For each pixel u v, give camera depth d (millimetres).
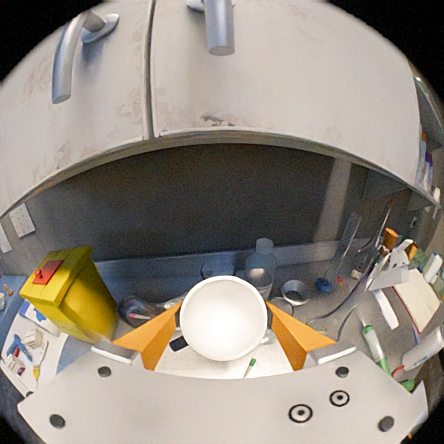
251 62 54
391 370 137
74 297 205
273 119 83
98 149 82
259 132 90
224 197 372
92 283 269
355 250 513
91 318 244
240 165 326
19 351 169
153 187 338
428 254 736
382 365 152
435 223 514
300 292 406
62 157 75
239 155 312
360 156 94
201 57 51
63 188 286
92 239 399
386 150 83
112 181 311
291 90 67
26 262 409
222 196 370
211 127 86
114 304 349
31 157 61
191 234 427
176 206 374
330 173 337
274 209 400
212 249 463
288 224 432
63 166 80
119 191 330
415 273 341
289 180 352
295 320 105
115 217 370
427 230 554
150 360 76
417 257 533
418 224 488
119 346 64
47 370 192
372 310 308
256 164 326
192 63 54
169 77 59
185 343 134
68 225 356
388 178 248
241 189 362
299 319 346
